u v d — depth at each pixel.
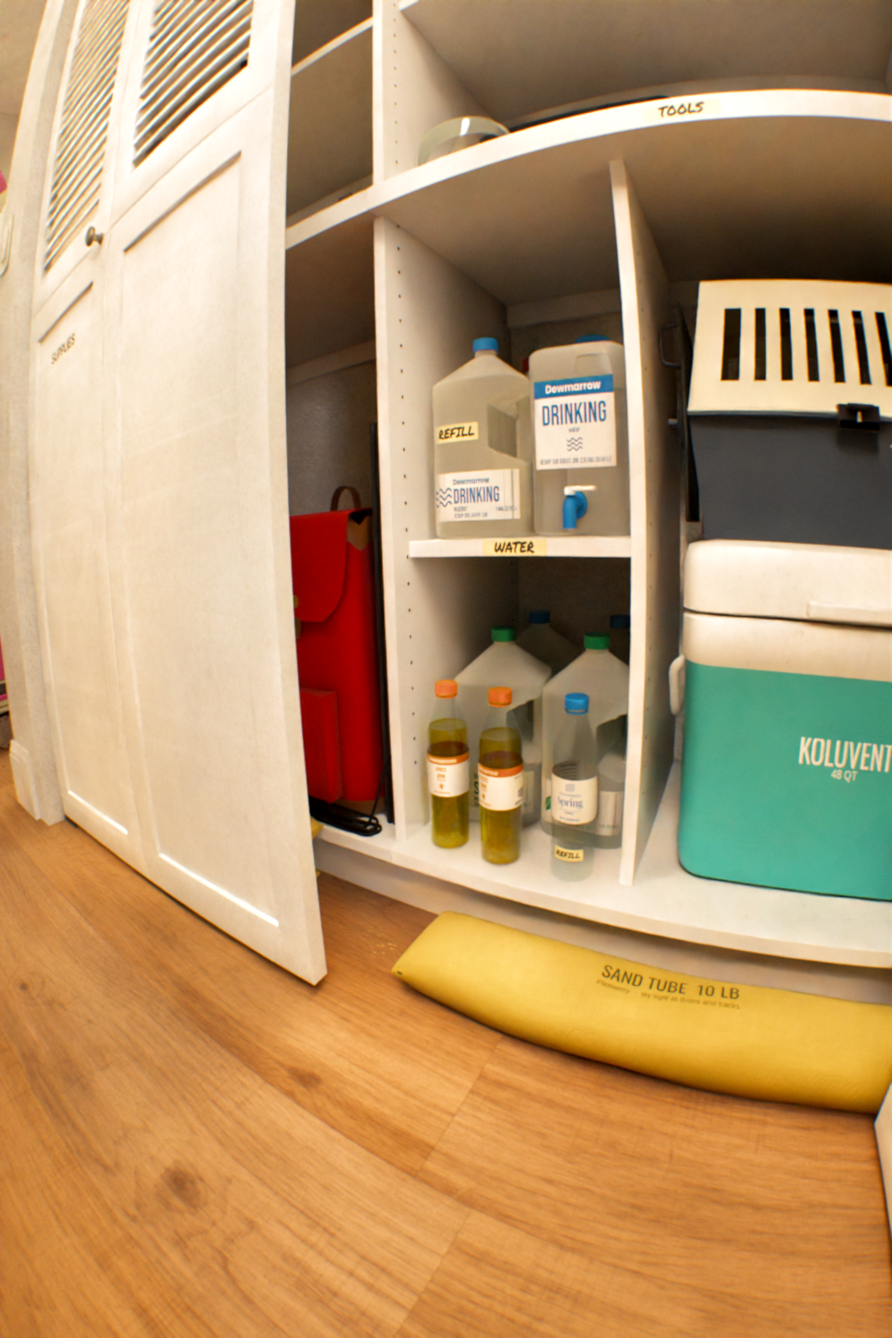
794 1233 0.315
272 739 0.651
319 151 1.079
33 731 1.065
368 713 0.902
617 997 0.566
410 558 0.828
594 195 0.652
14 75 1.481
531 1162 0.457
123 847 0.951
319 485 1.449
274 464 0.596
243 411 0.601
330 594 0.875
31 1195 0.347
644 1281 0.323
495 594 1.098
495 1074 0.567
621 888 0.702
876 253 0.612
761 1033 0.469
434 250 0.833
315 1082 0.559
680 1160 0.427
